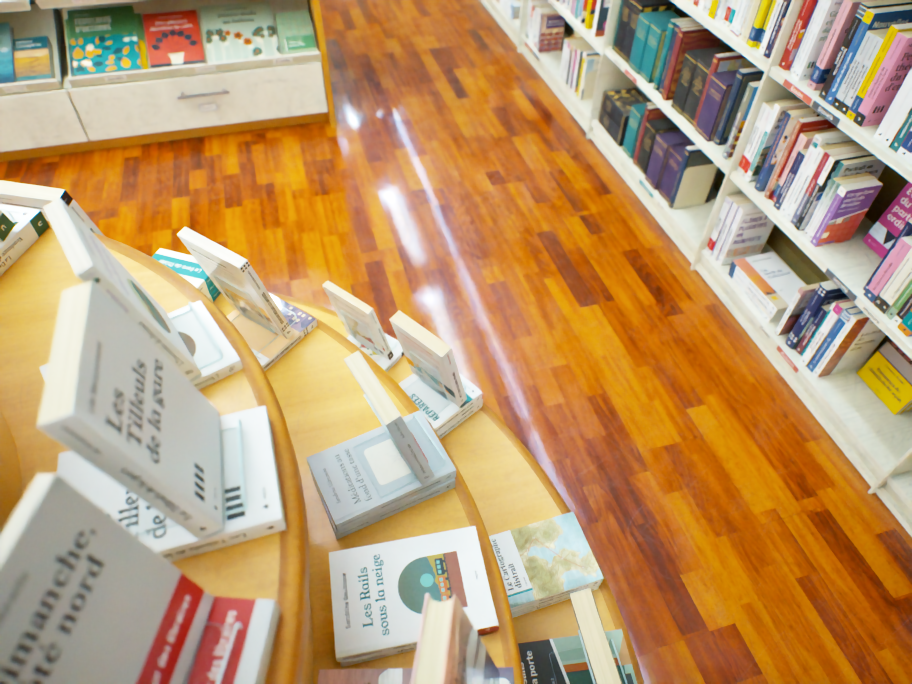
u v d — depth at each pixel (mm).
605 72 2598
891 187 1695
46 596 397
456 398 1359
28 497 402
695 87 2058
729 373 1918
